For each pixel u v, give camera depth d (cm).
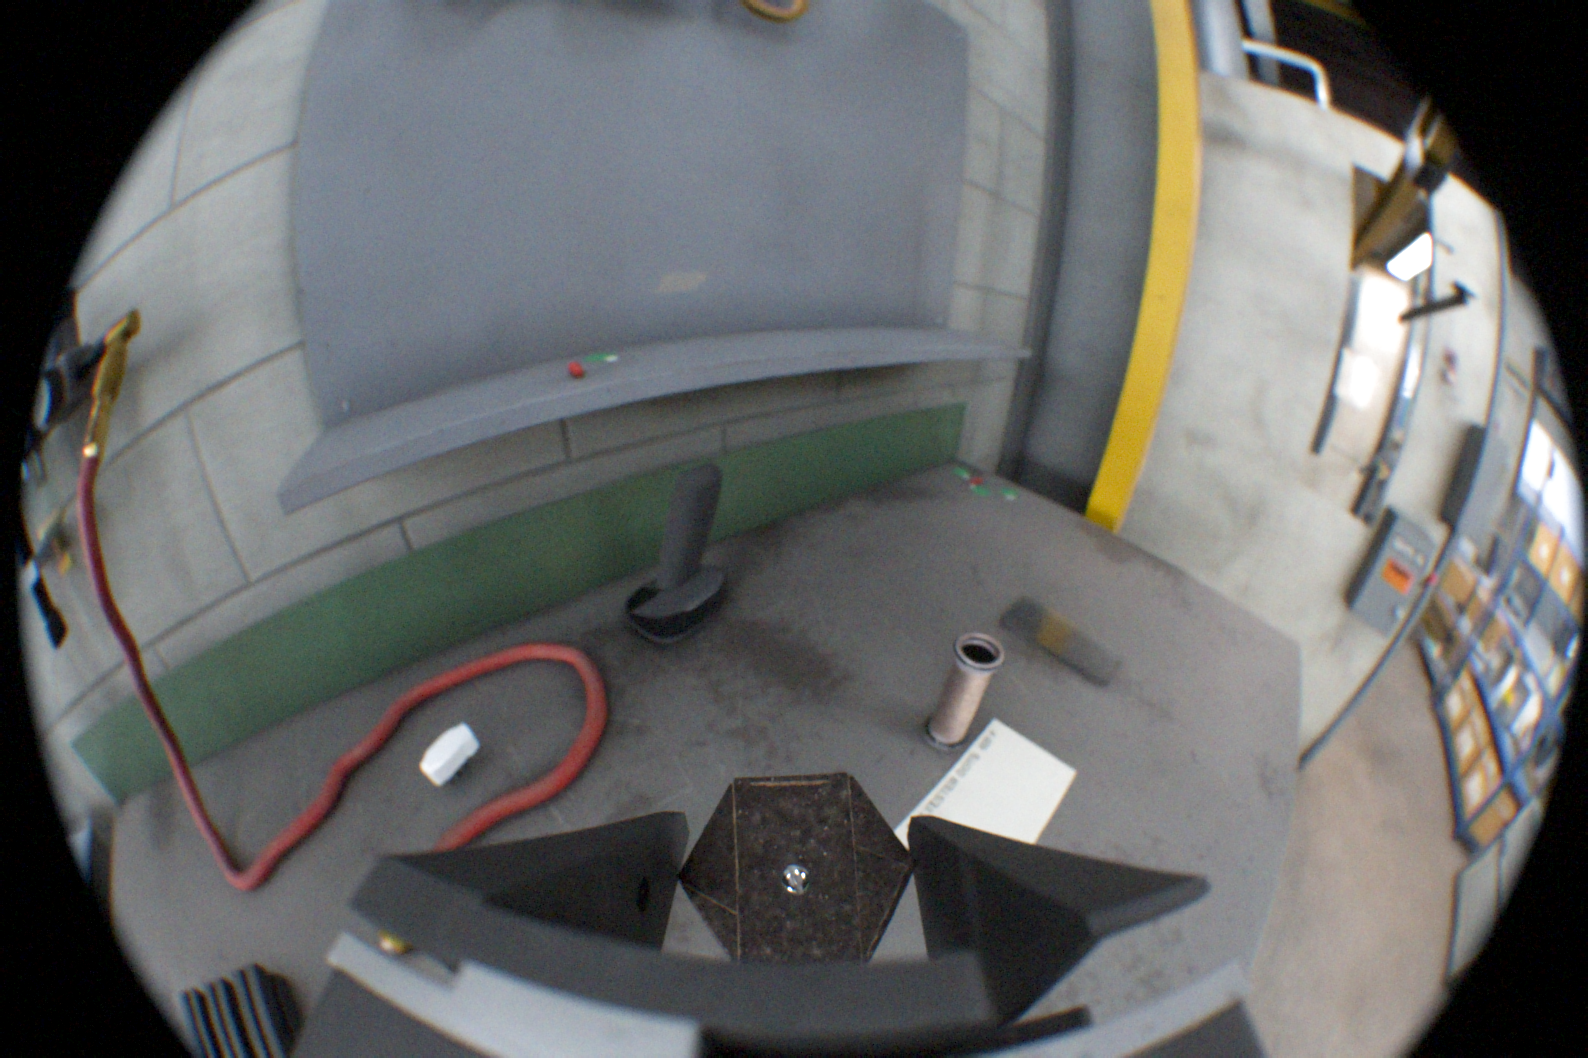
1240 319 93.9
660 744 35.7
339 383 26.4
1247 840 24.7
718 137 36.9
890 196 54.1
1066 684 42.2
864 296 61.0
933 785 33.6
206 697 20.2
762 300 51.7
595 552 49.9
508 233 30.6
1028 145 66.8
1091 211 78.9
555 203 31.8
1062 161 73.8
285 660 27.9
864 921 10.1
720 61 31.0
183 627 19.4
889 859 10.9
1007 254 79.6
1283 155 51.1
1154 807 29.7
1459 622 91.0
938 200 59.5
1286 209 61.9
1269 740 33.0
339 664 32.9
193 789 13.6
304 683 30.1
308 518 29.7
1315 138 36.6
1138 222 71.6
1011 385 104.0
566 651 41.3
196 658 18.9
